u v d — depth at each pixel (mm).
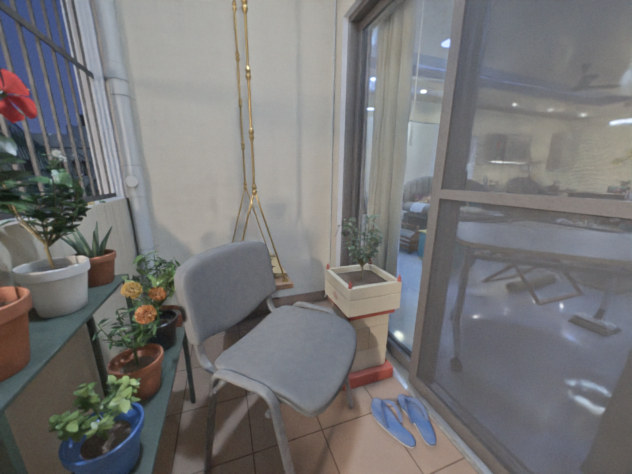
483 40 887
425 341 1268
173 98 1593
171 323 989
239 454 1033
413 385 1365
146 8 1450
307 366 865
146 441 664
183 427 1141
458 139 1004
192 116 1650
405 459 1020
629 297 606
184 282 820
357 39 1697
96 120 1454
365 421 1177
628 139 588
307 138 1930
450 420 1142
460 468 990
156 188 1680
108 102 1495
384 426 1137
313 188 2041
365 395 1316
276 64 1739
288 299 2196
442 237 1117
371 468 987
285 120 1846
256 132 1800
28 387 730
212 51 1602
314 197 2062
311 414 728
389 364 1437
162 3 1468
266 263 1205
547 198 735
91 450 562
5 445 441
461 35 951
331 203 2069
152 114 1577
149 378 775
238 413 1210
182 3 1498
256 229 1967
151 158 1630
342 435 1112
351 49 1700
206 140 1709
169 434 1110
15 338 501
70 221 698
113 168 1578
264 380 777
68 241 878
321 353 939
